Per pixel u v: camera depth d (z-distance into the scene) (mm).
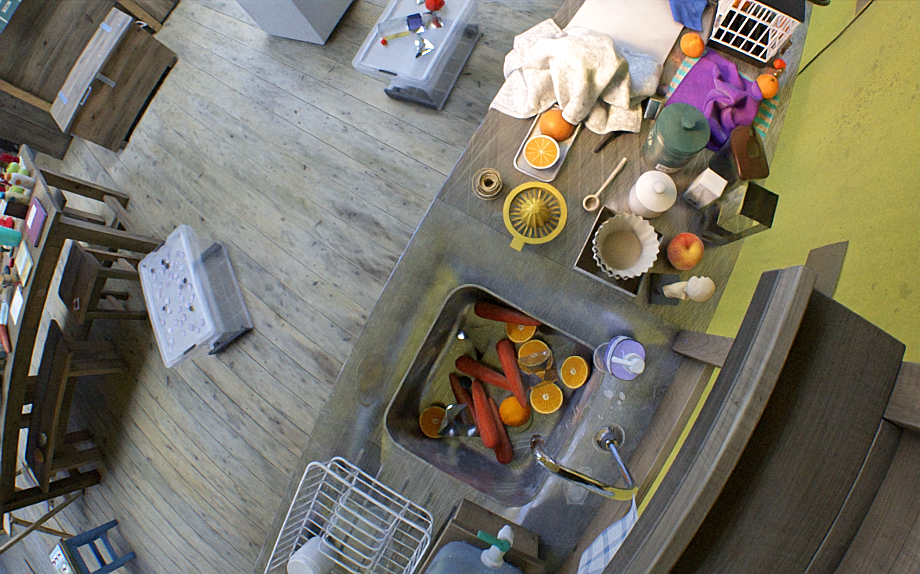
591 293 733
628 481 472
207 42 1906
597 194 755
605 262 690
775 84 766
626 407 690
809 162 745
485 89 1785
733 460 179
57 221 916
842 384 206
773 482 195
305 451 665
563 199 701
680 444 689
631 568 181
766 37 822
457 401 809
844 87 690
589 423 684
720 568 184
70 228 1009
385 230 1653
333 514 637
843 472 194
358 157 1722
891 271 388
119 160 1752
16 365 785
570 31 793
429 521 624
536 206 667
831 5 922
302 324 1569
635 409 689
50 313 1537
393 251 1635
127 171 1734
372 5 1908
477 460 780
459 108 1766
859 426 200
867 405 202
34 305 892
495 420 797
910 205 394
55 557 802
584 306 728
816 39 960
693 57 815
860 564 164
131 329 1541
